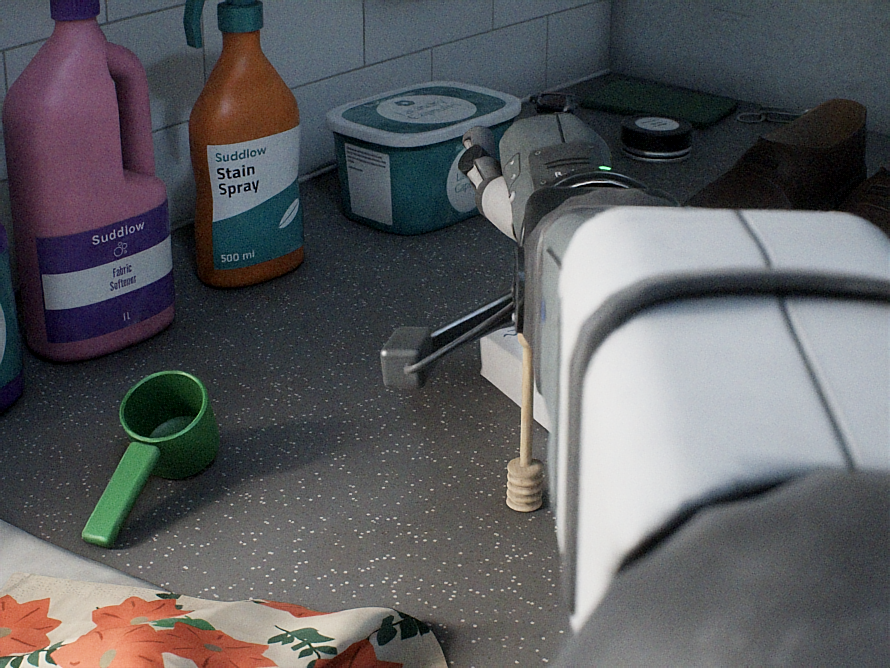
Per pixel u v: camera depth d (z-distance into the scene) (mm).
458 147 1169
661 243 260
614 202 499
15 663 625
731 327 234
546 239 436
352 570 744
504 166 670
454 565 749
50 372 949
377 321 1026
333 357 973
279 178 1065
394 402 915
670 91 1559
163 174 1168
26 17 1013
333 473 834
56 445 859
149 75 1125
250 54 1022
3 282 869
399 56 1364
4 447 855
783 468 193
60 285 931
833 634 144
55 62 888
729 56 1559
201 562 748
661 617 159
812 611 147
